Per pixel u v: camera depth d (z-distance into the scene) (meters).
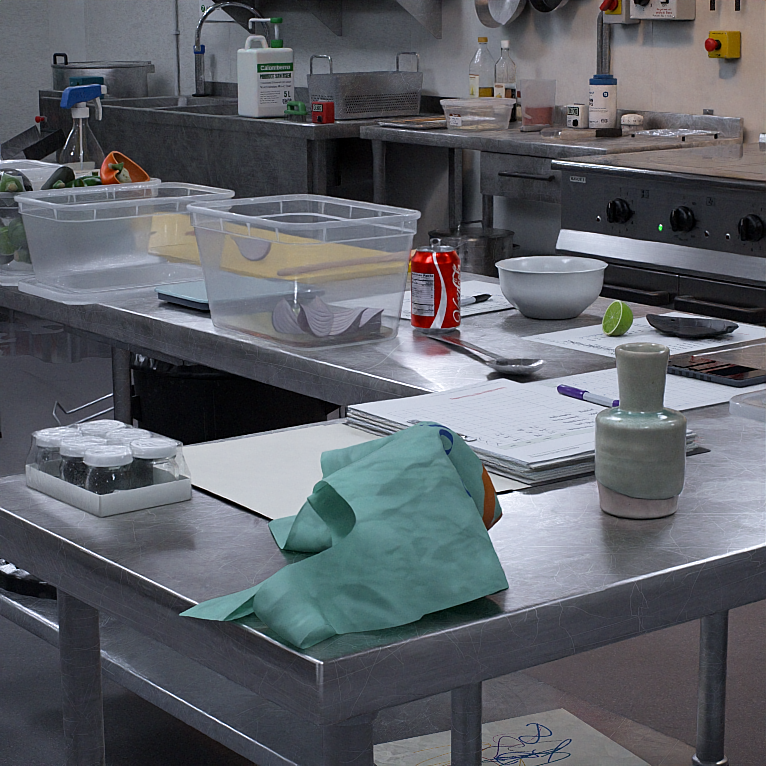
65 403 6.296
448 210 6.776
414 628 1.368
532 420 1.919
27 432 5.892
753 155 5.014
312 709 1.316
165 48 8.204
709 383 2.172
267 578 1.487
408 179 6.938
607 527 1.616
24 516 1.667
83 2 8.741
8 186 2.931
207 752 3.423
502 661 1.405
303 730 2.741
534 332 2.515
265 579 1.484
